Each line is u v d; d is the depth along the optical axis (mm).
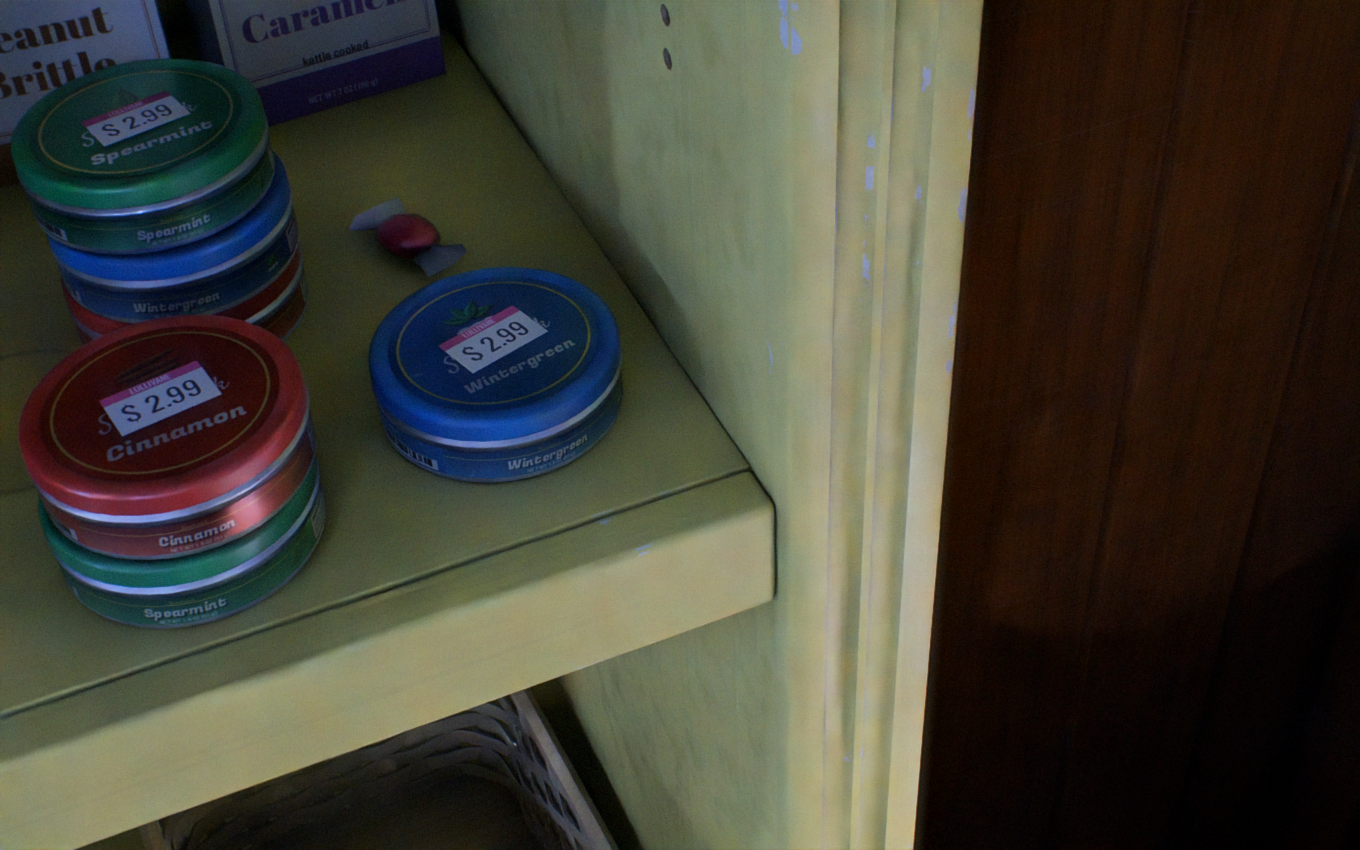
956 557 1148
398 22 631
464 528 470
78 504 421
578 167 563
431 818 944
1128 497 1188
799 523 470
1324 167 1058
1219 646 1375
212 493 422
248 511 432
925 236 423
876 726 552
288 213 518
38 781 422
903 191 415
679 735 673
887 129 397
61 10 576
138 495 416
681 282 494
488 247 568
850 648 519
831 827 579
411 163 609
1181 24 935
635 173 505
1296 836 1548
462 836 935
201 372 449
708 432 495
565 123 562
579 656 476
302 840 936
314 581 457
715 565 476
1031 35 896
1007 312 1020
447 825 941
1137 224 1019
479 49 645
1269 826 1605
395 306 507
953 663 1224
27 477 493
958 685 1244
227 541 433
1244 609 1343
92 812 436
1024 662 1261
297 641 441
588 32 507
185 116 502
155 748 431
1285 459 1238
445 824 941
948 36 388
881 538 494
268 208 506
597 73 511
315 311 546
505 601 451
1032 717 1313
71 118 503
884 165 403
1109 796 1441
